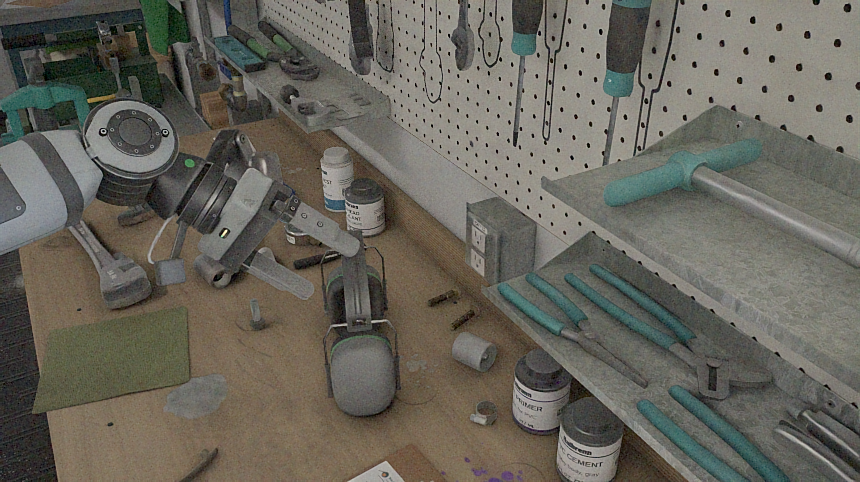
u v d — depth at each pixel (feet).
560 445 2.807
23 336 8.345
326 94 4.417
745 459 1.947
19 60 9.933
